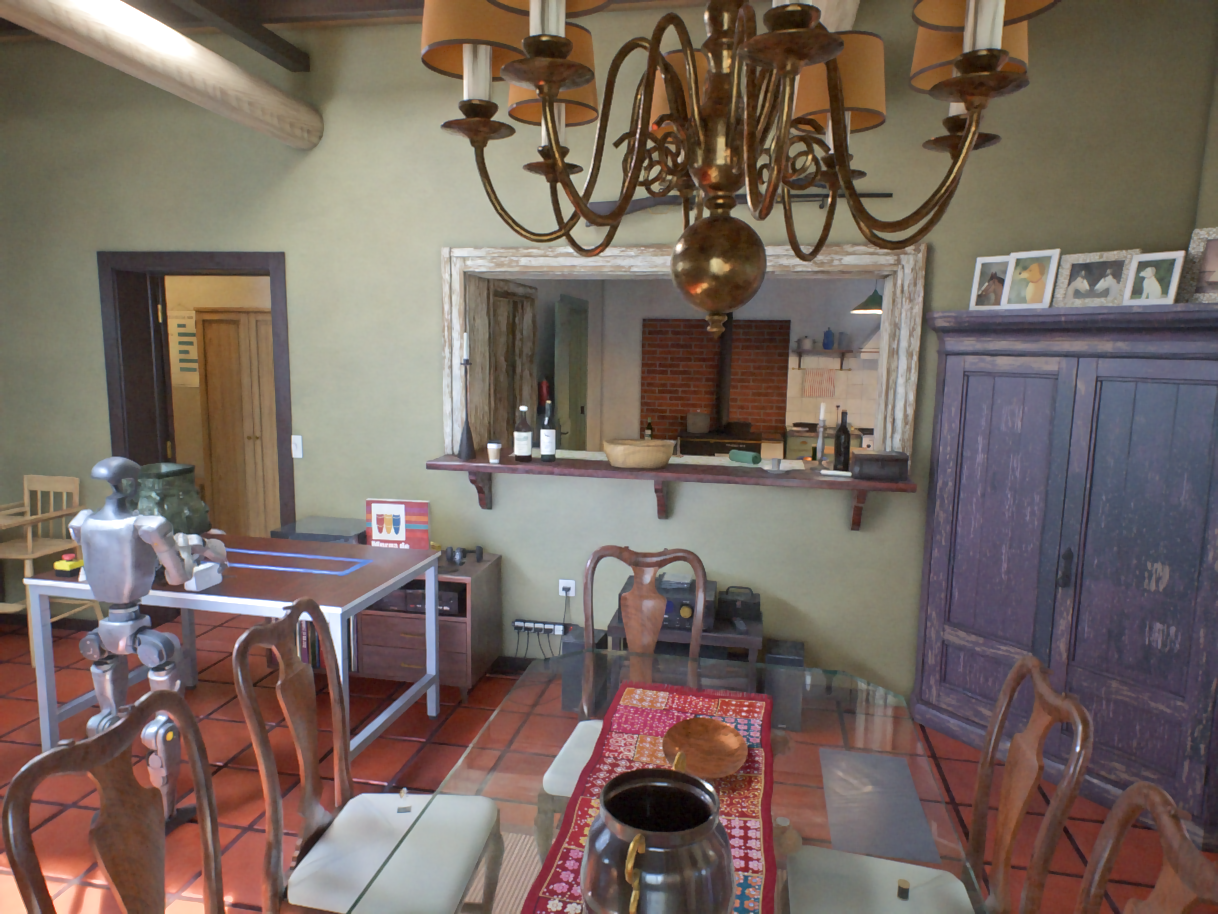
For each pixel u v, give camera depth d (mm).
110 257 4450
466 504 4268
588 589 2686
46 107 4413
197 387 6951
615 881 1199
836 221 3729
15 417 4723
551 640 4281
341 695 2187
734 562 4037
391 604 3892
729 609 3840
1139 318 2891
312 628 4017
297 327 4313
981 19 975
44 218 4509
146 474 3268
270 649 4053
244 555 3557
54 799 3087
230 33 3619
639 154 1105
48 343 4614
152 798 1487
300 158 4180
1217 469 2779
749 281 1225
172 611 4999
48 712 3259
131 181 4379
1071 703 1562
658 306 8687
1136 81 3434
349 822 2077
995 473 3440
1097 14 3428
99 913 2488
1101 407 3078
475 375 4257
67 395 4638
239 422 6310
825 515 3920
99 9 2759
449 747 3499
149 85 4283
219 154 4262
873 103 1438
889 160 3652
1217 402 2769
